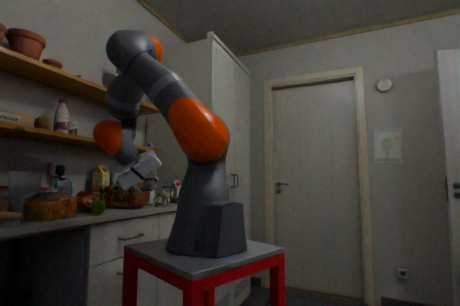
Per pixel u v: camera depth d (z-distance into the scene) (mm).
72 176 1539
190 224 801
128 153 1139
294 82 2732
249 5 2207
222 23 2466
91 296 1040
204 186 834
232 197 2147
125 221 1219
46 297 1116
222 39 2748
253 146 2845
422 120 2241
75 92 1541
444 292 2065
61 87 1457
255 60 2937
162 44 2366
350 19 2384
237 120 2311
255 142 2841
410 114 2281
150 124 2096
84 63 1639
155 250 824
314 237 2576
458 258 1851
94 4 1721
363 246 2327
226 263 700
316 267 2540
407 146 2267
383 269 2247
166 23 2409
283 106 2836
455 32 2206
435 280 2095
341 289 2433
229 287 2024
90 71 1677
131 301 854
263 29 2560
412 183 2225
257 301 2324
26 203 921
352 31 2534
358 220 2434
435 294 2086
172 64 2067
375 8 2228
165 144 2015
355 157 2499
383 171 2322
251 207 2786
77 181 1566
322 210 2571
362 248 2328
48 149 1418
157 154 2037
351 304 2267
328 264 2500
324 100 2668
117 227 1175
